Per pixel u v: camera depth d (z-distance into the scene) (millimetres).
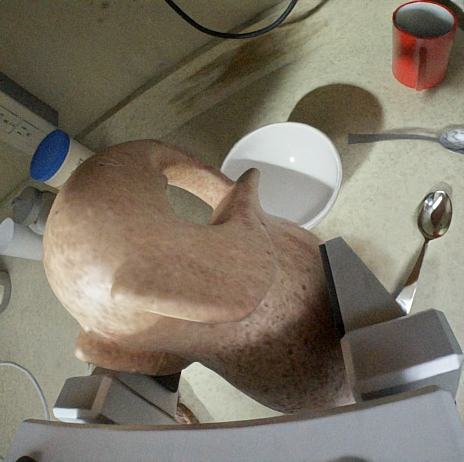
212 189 135
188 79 435
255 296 63
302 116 426
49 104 398
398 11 312
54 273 58
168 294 52
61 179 378
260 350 69
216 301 56
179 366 77
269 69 468
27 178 495
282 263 81
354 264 68
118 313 56
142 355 70
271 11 382
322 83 431
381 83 393
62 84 380
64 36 322
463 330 272
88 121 455
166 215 73
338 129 398
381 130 374
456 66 355
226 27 397
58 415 61
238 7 374
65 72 366
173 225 71
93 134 458
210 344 69
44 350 487
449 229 308
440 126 343
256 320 69
